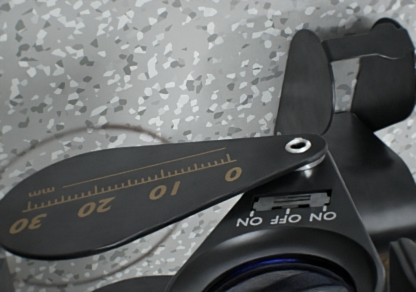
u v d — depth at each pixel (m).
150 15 0.297
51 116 0.309
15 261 0.343
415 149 0.371
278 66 0.325
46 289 0.356
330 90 0.299
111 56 0.302
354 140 0.327
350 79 0.339
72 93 0.306
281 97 0.332
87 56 0.299
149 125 0.324
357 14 0.322
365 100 0.336
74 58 0.298
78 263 0.353
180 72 0.314
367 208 0.306
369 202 0.307
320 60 0.302
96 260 0.355
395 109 0.319
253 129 0.339
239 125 0.336
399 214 0.310
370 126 0.336
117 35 0.298
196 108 0.325
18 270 0.346
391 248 0.157
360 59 0.334
